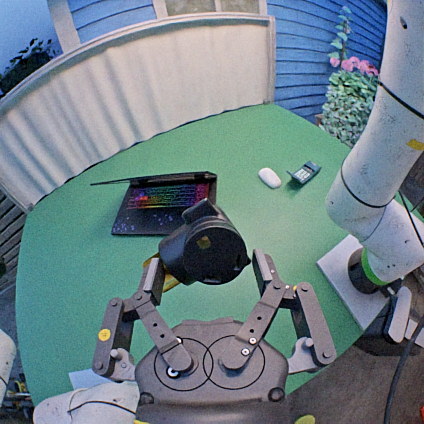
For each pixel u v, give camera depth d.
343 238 0.512
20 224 0.929
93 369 0.068
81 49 0.435
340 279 0.429
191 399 0.059
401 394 0.424
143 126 0.936
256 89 1.034
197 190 0.680
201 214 0.153
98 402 0.143
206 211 0.151
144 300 0.114
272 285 0.114
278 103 1.278
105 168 0.906
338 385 0.733
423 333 0.420
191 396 0.061
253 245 0.550
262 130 0.910
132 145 1.062
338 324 0.373
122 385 0.203
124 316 0.113
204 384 0.066
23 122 0.538
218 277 0.129
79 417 0.103
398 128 0.118
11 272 1.114
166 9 0.522
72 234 0.671
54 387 0.303
